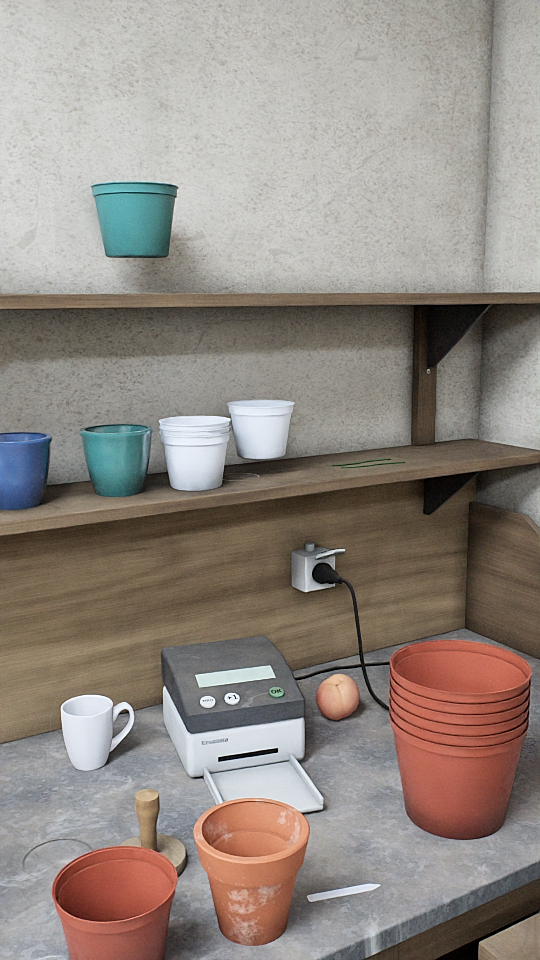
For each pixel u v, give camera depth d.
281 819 1.162
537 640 1.954
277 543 1.834
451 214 1.959
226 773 1.473
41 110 1.487
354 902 1.174
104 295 1.350
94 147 1.542
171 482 1.550
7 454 1.368
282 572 1.852
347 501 1.908
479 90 1.944
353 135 1.801
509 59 1.908
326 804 1.403
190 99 1.615
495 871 1.236
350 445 1.920
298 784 1.438
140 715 1.709
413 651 1.411
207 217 1.669
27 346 1.537
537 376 1.935
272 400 1.706
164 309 1.654
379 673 1.893
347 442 1.914
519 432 1.995
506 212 1.959
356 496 1.918
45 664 1.619
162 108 1.592
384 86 1.820
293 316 1.797
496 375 2.035
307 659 1.921
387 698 1.774
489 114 1.969
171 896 1.027
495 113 1.956
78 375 1.591
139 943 1.000
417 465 1.749
